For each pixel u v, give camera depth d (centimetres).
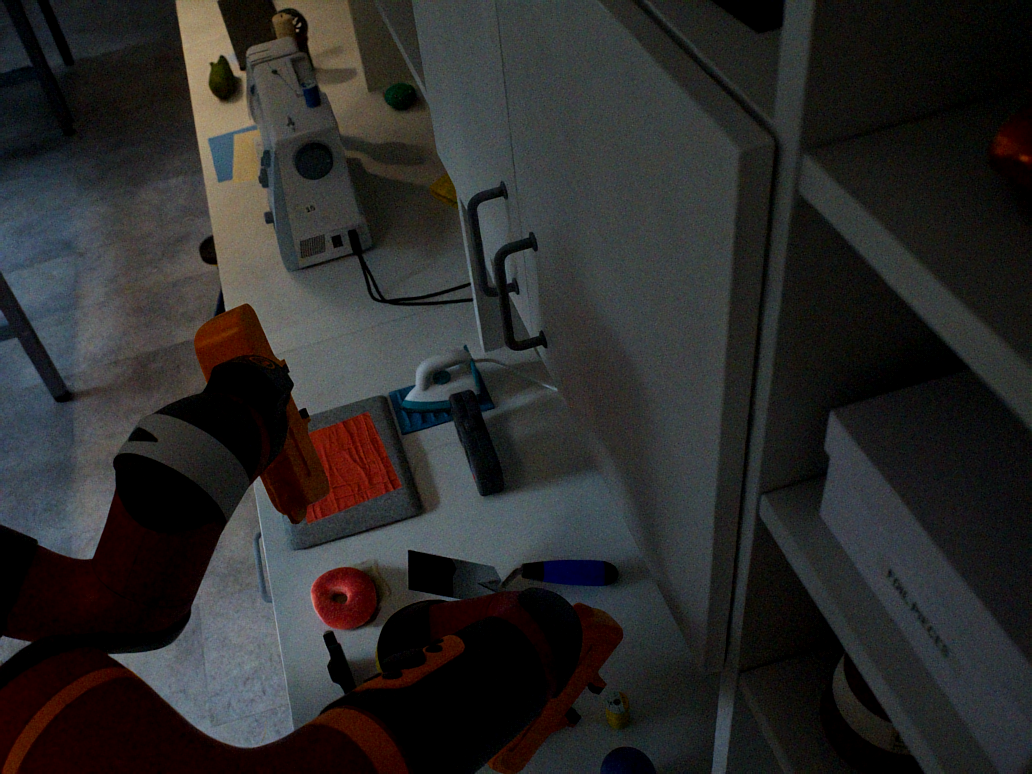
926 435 51.6
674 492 72.0
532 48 75.4
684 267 57.1
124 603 74.3
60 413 284.1
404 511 143.4
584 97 66.3
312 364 170.7
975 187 40.9
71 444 274.3
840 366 55.3
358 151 216.2
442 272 181.8
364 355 169.9
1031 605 44.2
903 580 51.7
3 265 343.6
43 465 270.4
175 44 444.5
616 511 138.1
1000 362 35.3
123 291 320.2
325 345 173.5
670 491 73.0
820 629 74.9
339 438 155.6
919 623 51.3
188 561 74.5
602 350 80.6
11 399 292.4
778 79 44.5
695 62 52.0
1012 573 45.4
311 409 163.1
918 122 44.6
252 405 82.6
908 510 48.7
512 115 88.1
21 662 60.6
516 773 115.1
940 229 39.5
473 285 155.1
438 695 67.6
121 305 315.1
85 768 55.1
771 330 52.7
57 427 280.2
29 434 280.3
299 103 178.0
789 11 42.0
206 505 72.3
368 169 210.4
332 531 143.3
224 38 268.6
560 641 81.0
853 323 53.1
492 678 72.0
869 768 68.1
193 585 76.4
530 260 98.1
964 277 37.4
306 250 186.6
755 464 60.4
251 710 207.6
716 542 66.7
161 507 71.6
